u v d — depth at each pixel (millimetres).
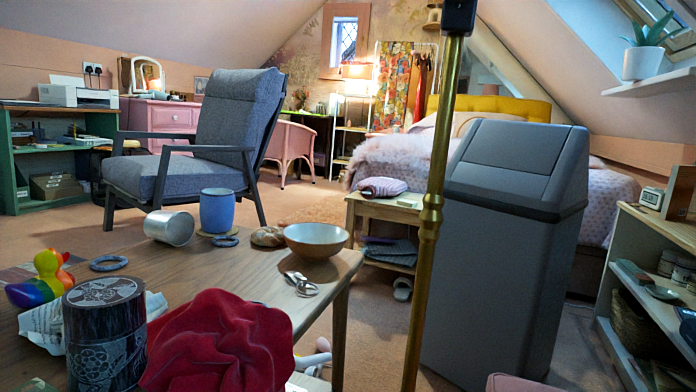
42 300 515
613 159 2546
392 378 1193
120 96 3018
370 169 2054
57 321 444
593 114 2670
